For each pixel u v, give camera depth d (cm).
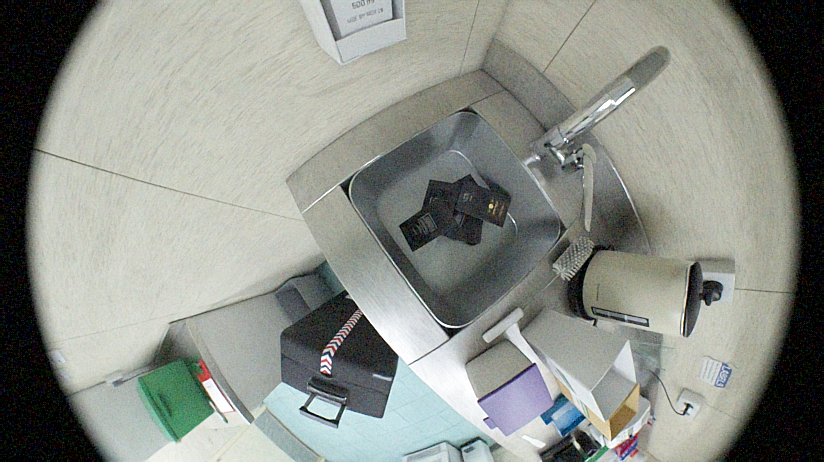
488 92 31.2
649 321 9.8
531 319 25.6
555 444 19.7
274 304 76.9
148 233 9.3
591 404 9.3
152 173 7.1
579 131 9.4
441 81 31.3
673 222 12.0
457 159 44.5
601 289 19.0
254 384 37.0
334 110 23.5
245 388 32.7
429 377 24.4
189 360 24.9
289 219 41.1
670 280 8.1
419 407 100.5
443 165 44.3
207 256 24.4
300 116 20.2
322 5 6.6
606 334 12.0
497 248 41.8
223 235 25.2
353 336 57.0
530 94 27.3
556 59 17.9
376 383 41.7
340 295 93.6
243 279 45.5
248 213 27.4
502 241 42.0
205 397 22.9
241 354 41.4
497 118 30.2
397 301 26.1
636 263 14.5
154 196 8.5
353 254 27.0
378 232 31.1
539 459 18.9
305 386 40.8
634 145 14.9
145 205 7.6
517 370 17.2
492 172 38.8
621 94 5.1
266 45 8.9
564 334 17.6
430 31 18.0
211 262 26.7
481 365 22.1
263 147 19.6
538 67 22.0
